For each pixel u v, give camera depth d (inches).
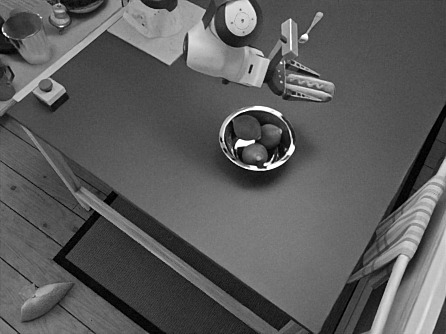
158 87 50.16
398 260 37.43
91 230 72.17
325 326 64.19
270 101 49.06
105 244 70.88
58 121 47.61
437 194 40.24
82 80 50.74
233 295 66.56
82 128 47.10
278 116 44.01
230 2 30.16
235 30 30.67
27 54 78.60
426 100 49.13
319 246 40.04
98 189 76.47
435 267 33.40
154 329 63.98
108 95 49.54
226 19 30.44
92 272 68.45
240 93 49.68
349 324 54.20
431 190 40.47
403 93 49.67
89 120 47.67
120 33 54.38
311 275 38.63
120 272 68.45
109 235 71.70
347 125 47.29
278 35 54.67
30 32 81.67
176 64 52.06
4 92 75.22
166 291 66.89
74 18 88.44
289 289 37.98
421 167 78.53
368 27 55.43
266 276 38.58
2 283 67.79
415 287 36.30
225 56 34.61
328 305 37.26
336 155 45.26
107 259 69.56
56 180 77.42
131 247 70.61
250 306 65.70
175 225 41.14
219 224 41.19
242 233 40.72
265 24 55.73
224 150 41.82
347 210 41.95
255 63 34.33
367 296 53.15
